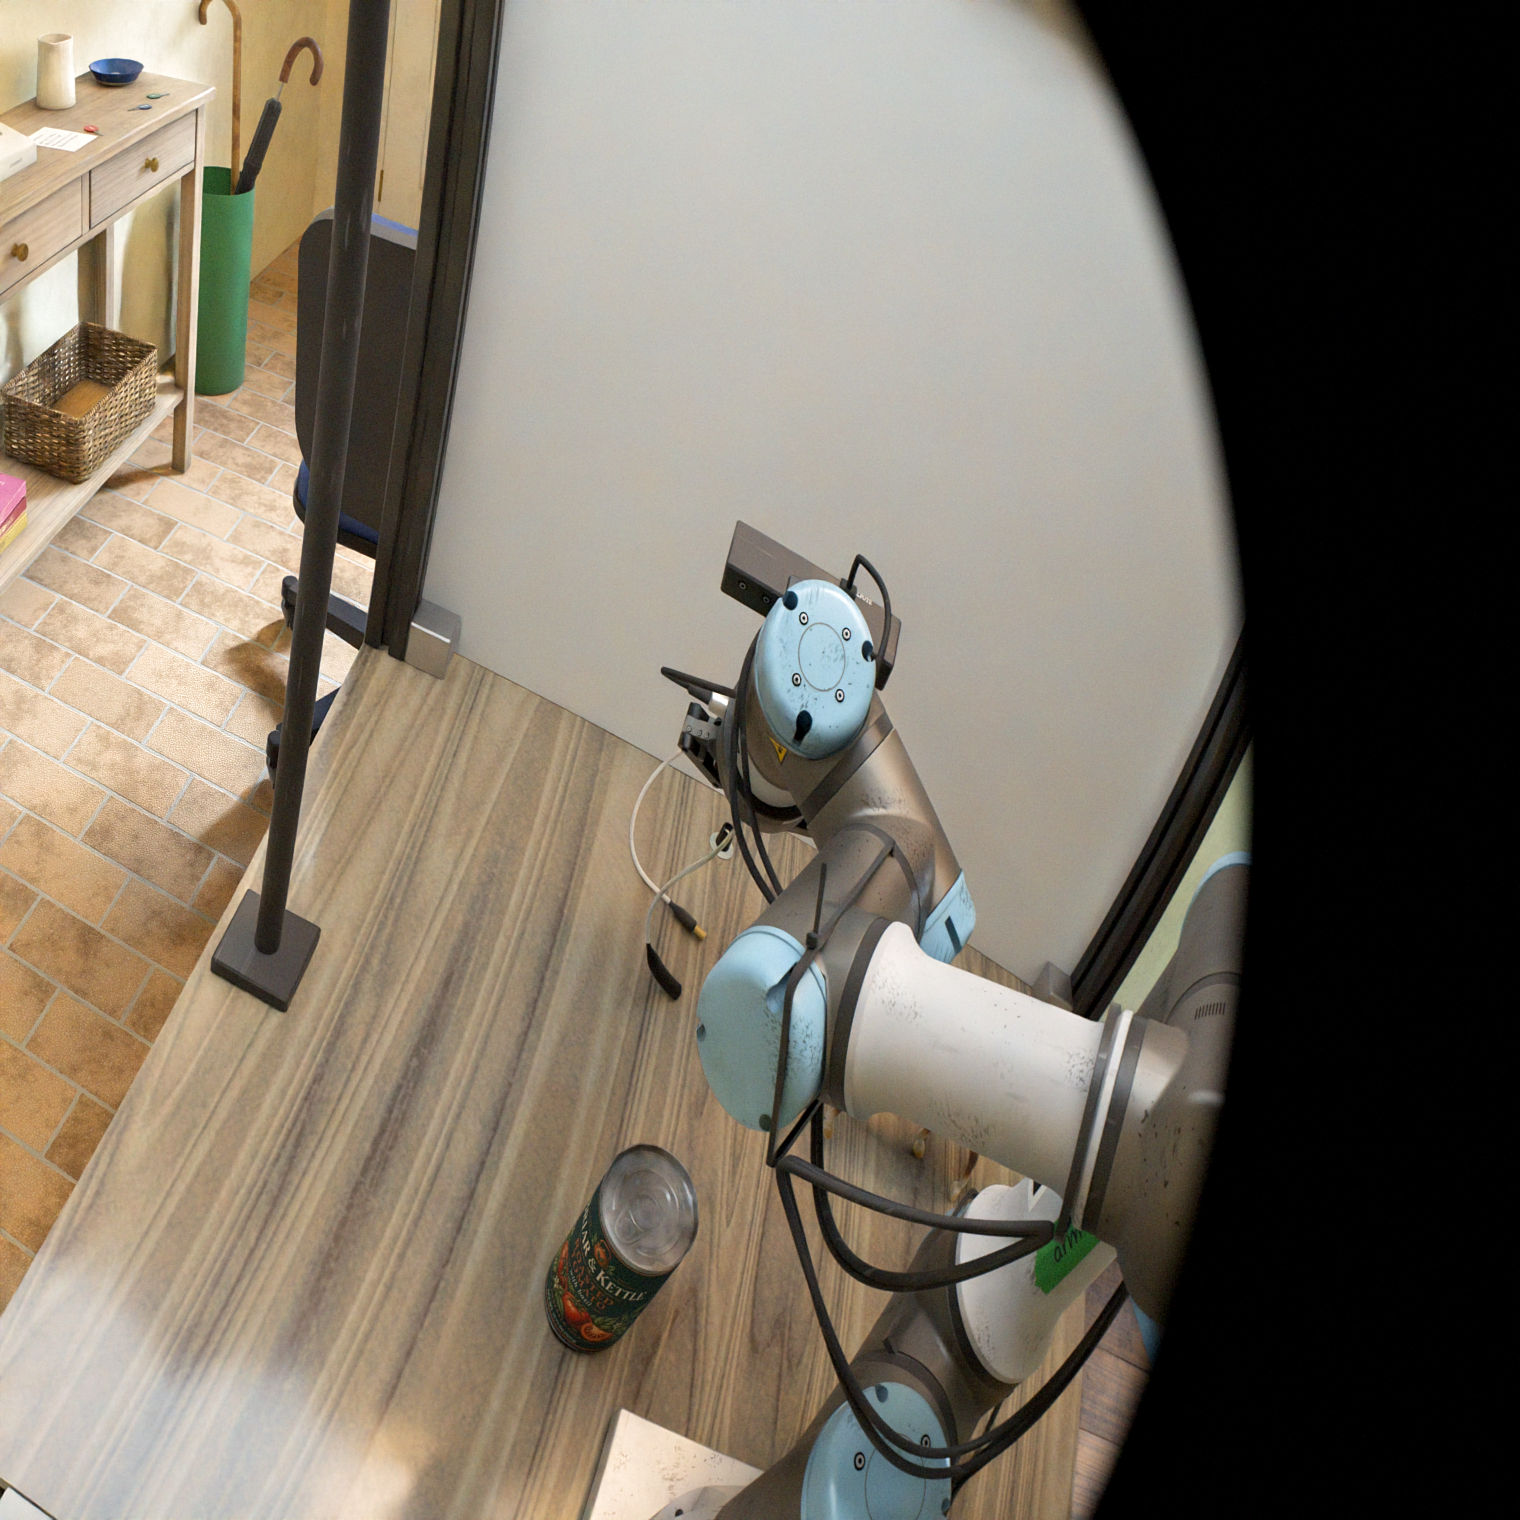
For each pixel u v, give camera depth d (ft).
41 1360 1.872
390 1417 1.797
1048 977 2.164
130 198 6.432
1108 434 1.508
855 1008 1.002
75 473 7.255
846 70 1.612
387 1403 1.815
